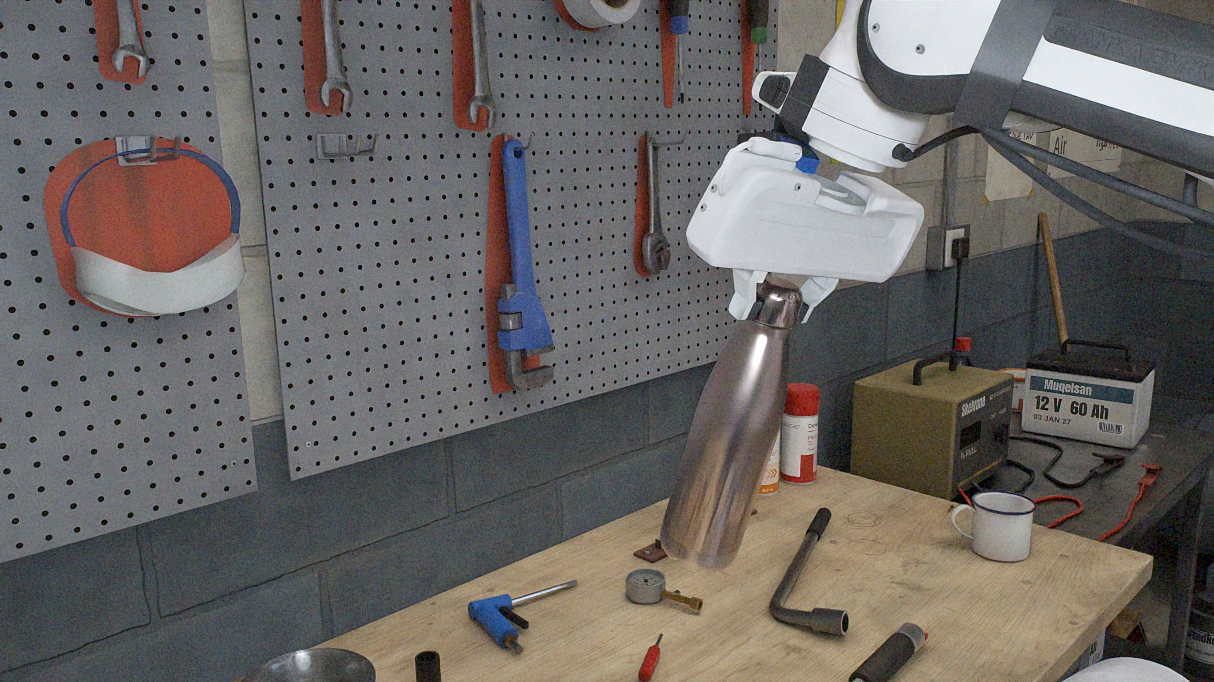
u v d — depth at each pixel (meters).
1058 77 0.456
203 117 0.965
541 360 1.348
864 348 2.053
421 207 1.167
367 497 1.202
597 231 1.389
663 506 1.595
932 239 2.173
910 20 0.491
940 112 0.517
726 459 0.745
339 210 1.089
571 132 1.324
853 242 0.708
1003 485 1.931
